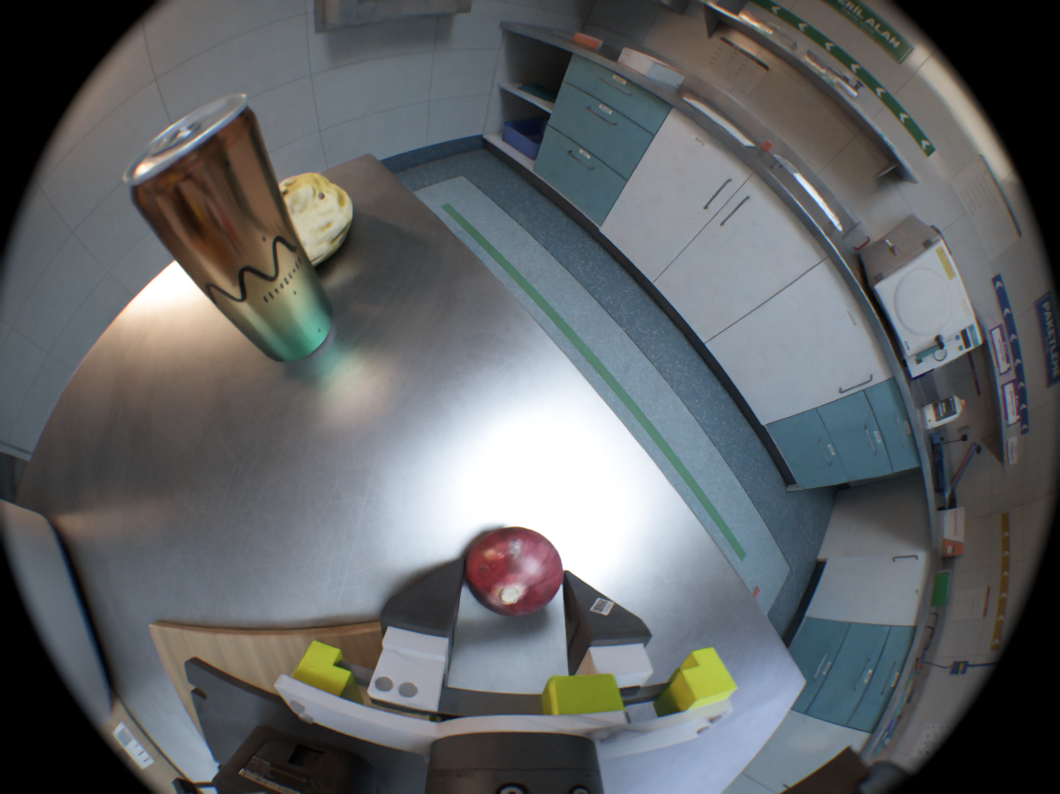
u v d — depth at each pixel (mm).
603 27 931
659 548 182
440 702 66
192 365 139
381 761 81
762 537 1247
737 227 910
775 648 174
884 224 648
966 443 525
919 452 580
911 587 529
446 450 171
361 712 54
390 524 150
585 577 165
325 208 160
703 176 878
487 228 1402
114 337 112
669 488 197
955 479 500
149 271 645
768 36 381
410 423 170
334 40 516
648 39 861
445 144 1442
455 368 187
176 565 97
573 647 106
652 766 119
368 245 200
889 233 624
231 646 87
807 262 761
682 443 1283
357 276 190
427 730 55
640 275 1498
